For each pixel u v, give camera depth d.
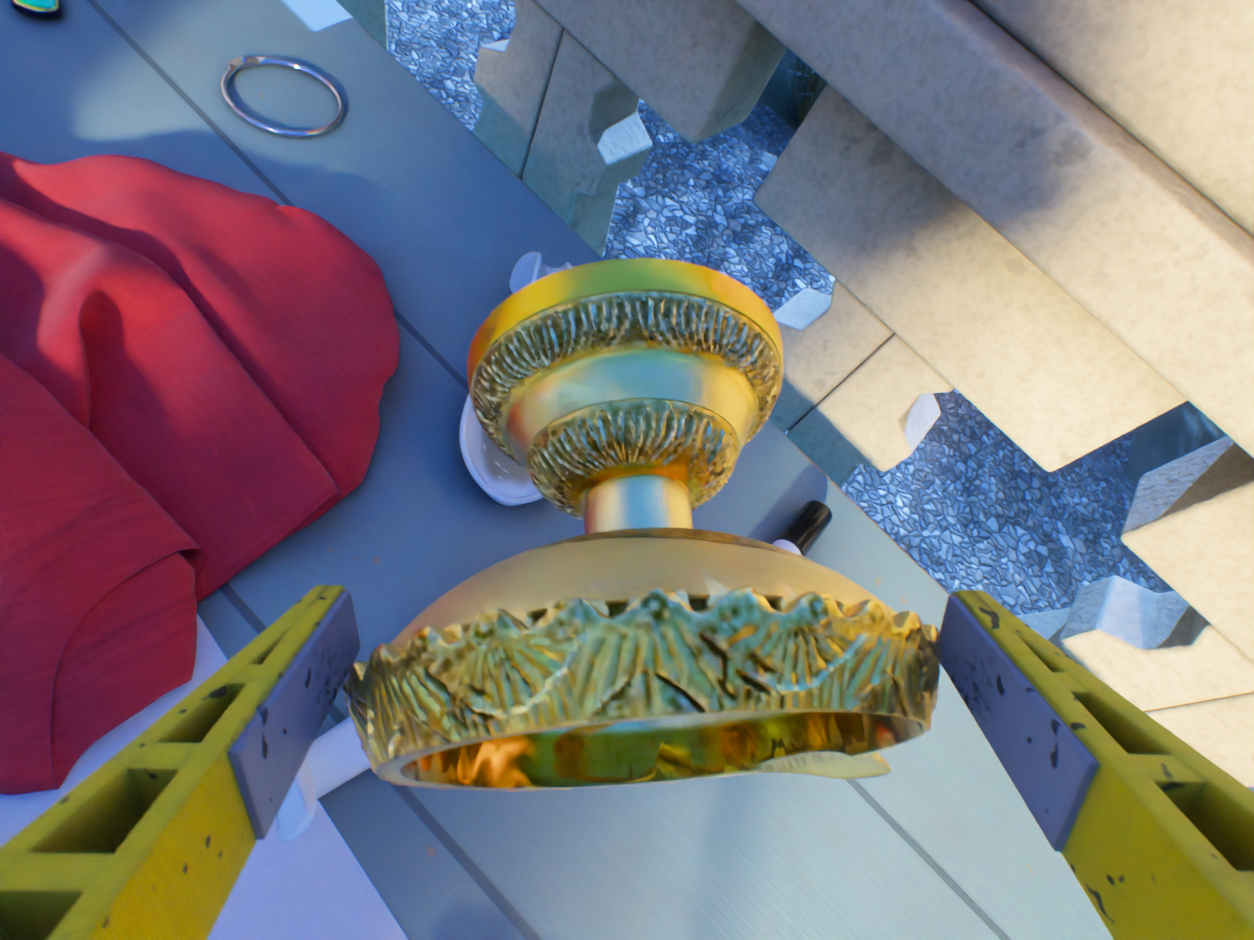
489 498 0.279
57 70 0.304
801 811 0.262
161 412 0.241
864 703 0.072
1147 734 0.069
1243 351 0.236
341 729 0.214
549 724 0.067
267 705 0.074
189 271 0.258
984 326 0.325
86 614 0.194
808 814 0.263
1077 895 0.288
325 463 0.251
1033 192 0.249
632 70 0.370
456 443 0.285
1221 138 0.226
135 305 0.243
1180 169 0.238
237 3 0.365
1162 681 0.371
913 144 0.266
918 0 0.241
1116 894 0.064
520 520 0.279
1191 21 0.216
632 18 0.354
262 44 0.357
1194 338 0.242
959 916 0.265
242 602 0.228
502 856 0.220
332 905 0.199
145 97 0.314
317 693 0.086
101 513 0.206
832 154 0.327
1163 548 0.328
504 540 0.272
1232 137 0.225
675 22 0.341
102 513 0.206
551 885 0.221
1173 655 0.359
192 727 0.072
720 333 0.107
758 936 0.236
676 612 0.066
